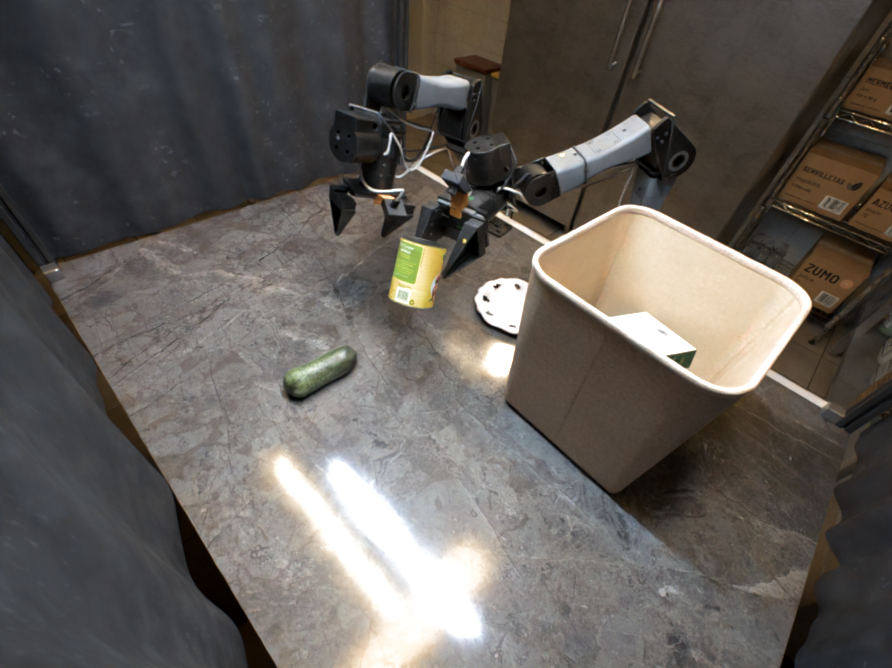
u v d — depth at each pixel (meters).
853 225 1.886
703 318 0.719
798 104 1.547
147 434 0.685
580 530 0.657
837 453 0.814
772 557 0.662
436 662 0.525
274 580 0.566
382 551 0.605
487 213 0.727
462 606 0.570
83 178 0.895
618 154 0.724
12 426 0.299
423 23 3.210
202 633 0.400
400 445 0.722
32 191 0.840
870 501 0.682
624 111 1.974
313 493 0.650
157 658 0.278
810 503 0.734
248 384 0.772
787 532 0.693
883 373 1.694
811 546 0.681
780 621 0.601
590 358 0.562
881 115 1.672
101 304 0.864
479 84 0.829
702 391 0.458
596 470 0.687
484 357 0.882
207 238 1.050
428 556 0.607
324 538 0.608
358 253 1.077
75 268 0.926
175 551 0.546
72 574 0.238
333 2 1.034
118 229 0.995
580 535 0.652
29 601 0.186
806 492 0.748
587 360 0.568
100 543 0.285
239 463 0.670
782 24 1.480
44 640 0.155
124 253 0.977
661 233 0.716
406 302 0.668
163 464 0.655
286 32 1.012
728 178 1.809
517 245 1.183
